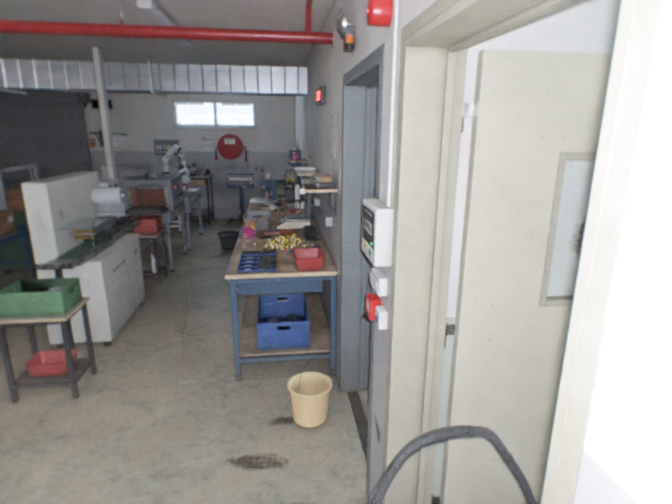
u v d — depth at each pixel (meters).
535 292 1.690
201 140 8.958
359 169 2.822
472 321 1.688
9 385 3.026
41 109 8.415
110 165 5.092
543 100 1.499
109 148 5.043
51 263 3.377
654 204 0.504
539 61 1.463
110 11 3.327
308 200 4.983
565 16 1.532
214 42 4.471
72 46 4.763
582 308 0.623
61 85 5.291
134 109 8.643
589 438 0.622
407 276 1.626
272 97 8.925
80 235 3.796
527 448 1.885
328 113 3.511
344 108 2.711
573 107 1.519
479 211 1.574
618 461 0.569
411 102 1.464
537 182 1.574
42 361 3.285
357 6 2.211
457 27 1.150
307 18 2.972
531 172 1.561
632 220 0.536
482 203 1.568
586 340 0.617
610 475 0.584
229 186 9.037
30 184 3.419
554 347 1.768
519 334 1.730
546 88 1.489
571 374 0.650
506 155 1.533
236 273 3.144
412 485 1.883
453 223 1.596
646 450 0.525
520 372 1.778
